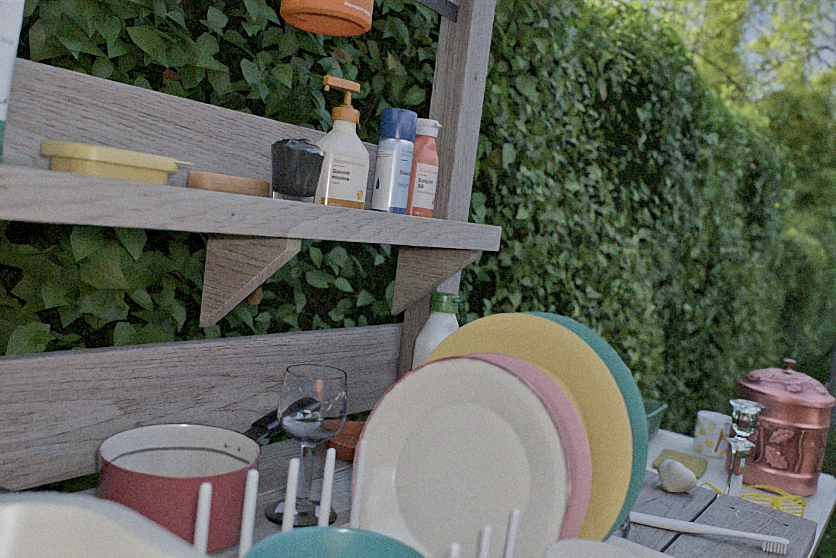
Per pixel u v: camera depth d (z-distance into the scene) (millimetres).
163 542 355
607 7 2950
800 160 11218
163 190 575
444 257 1044
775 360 5895
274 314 1407
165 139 746
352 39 1313
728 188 3458
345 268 1467
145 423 778
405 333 1129
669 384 3462
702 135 3014
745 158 4185
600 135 2679
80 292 1106
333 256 1396
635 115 2756
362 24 831
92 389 721
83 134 675
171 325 1216
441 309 965
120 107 701
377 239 803
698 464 1504
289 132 882
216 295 796
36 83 634
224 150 808
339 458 871
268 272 761
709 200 3336
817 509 1349
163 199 577
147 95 722
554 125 2003
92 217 531
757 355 4157
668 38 3026
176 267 1184
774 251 4974
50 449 695
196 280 1221
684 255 3296
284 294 1509
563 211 1994
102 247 1041
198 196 603
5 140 621
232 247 780
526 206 1996
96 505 386
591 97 2592
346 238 761
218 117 794
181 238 1180
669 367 3439
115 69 964
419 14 1483
